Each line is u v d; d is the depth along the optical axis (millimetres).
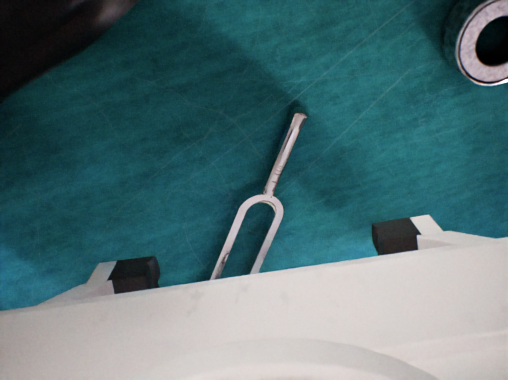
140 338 114
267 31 222
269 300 120
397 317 107
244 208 248
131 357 108
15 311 134
